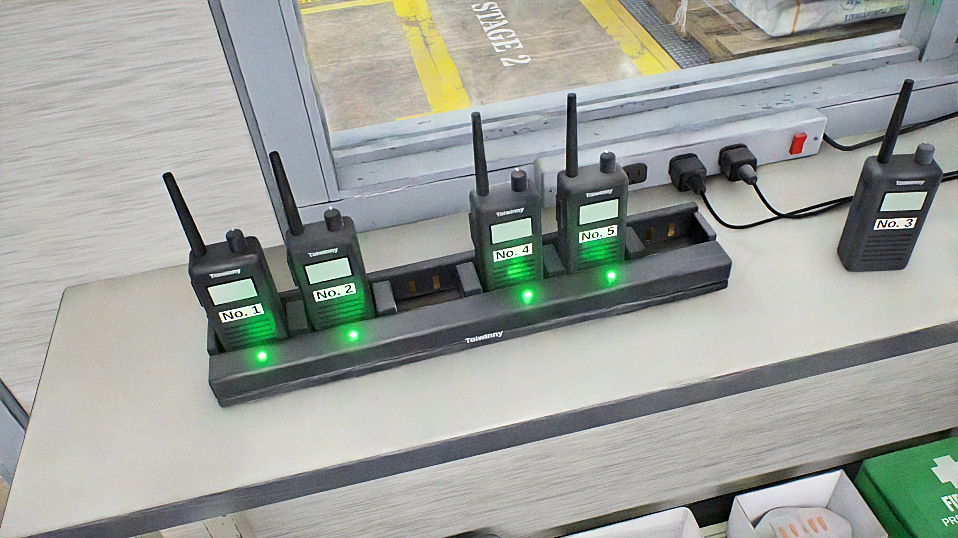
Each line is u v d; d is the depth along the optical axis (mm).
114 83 707
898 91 908
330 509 1218
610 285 712
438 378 699
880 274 757
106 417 693
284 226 842
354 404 684
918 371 1345
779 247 797
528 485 1301
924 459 1366
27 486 644
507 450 1222
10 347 874
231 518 1056
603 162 675
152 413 693
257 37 697
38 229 786
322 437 659
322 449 650
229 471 640
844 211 833
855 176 878
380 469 656
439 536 1343
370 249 843
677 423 1281
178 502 625
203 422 681
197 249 635
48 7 653
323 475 643
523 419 660
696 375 680
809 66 920
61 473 651
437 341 697
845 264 759
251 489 634
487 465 1236
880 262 748
